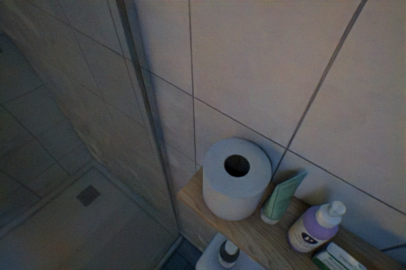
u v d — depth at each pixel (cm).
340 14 22.5
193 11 33.0
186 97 47.6
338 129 30.3
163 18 37.6
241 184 35.9
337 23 23.1
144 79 50.0
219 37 32.9
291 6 24.7
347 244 40.3
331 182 37.1
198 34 35.0
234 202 35.7
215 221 42.1
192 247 144.8
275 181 46.6
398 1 20.0
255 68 32.4
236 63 33.9
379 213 35.1
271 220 40.3
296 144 36.6
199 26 34.0
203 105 45.6
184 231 137.4
